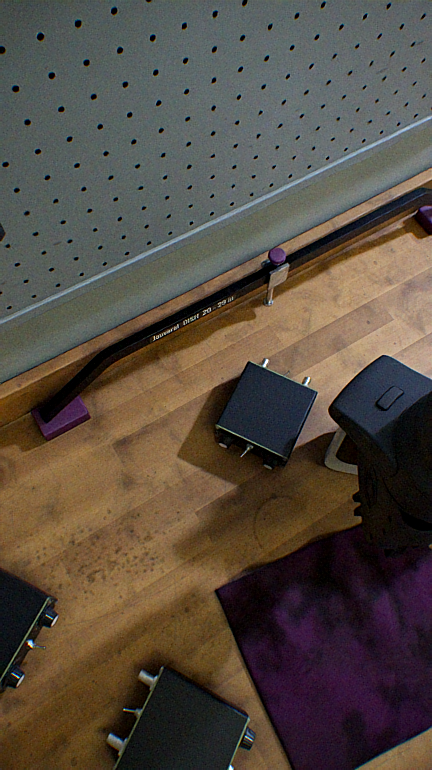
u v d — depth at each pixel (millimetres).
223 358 769
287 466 711
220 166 547
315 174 644
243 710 593
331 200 754
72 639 625
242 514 685
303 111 550
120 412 733
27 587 608
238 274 742
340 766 586
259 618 631
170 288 710
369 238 859
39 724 594
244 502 691
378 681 617
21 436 716
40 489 690
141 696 606
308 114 557
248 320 794
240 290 694
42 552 661
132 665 617
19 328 609
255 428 687
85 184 472
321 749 591
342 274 831
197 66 438
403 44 552
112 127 440
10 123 391
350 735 596
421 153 786
